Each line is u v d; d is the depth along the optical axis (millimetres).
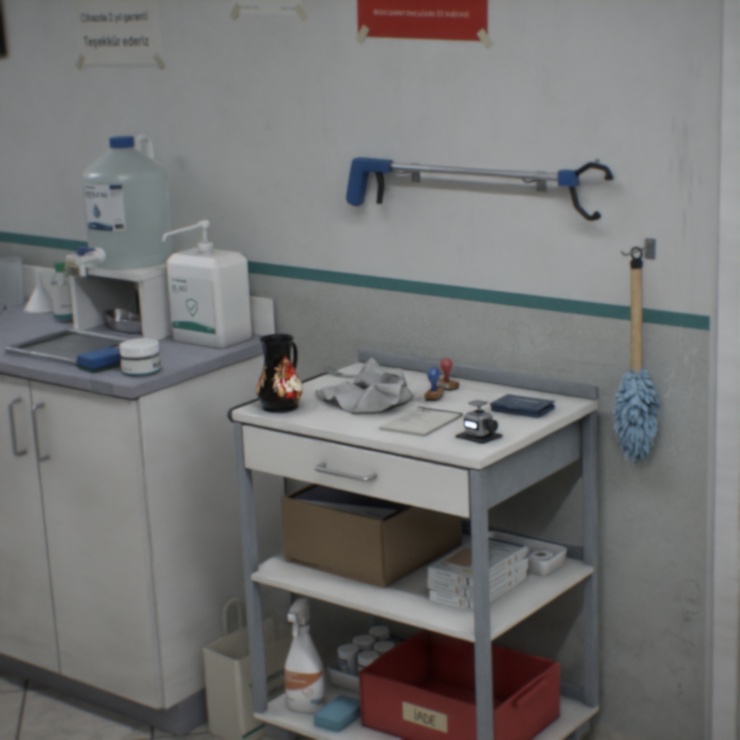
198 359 3598
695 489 3199
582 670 3486
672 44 2997
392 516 3233
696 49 2969
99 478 3564
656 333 3168
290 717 3417
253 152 3713
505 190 3306
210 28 3702
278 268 3753
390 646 3554
